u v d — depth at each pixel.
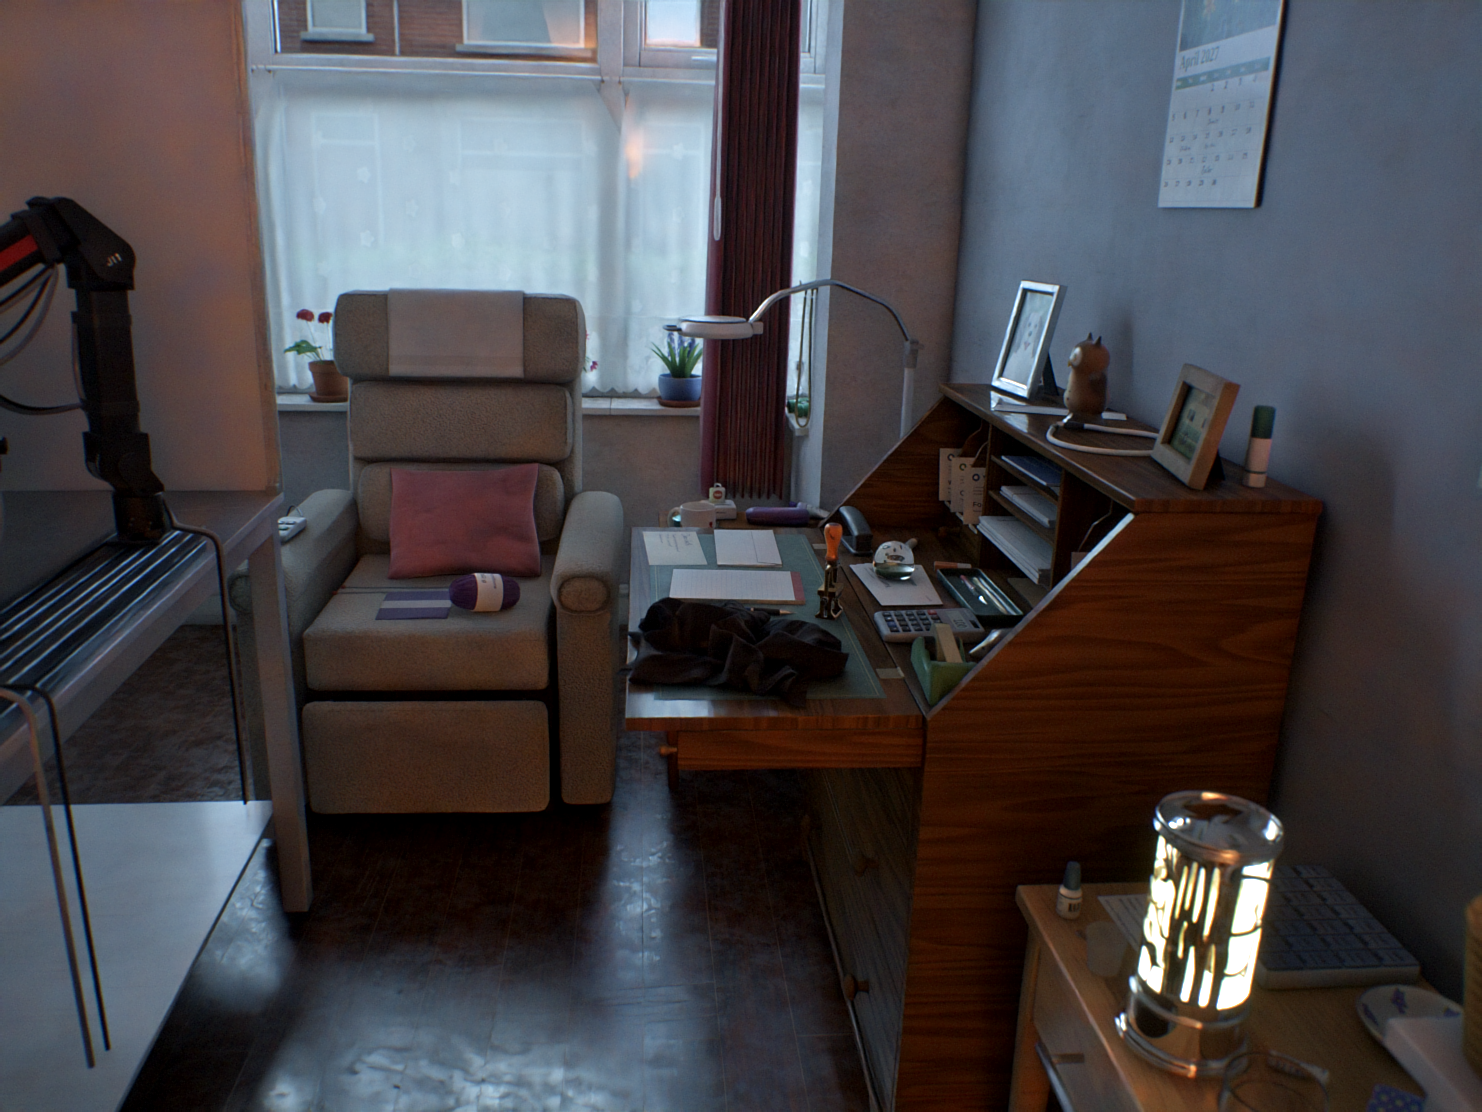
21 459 1.940
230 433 1.969
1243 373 1.563
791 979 2.071
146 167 1.834
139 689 3.192
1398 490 1.238
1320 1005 1.109
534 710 2.391
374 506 2.806
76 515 1.814
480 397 2.814
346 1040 1.880
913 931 1.470
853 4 2.789
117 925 1.771
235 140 1.838
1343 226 1.335
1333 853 1.351
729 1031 1.933
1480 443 1.114
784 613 1.731
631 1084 1.807
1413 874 1.208
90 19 1.763
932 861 1.442
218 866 1.940
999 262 2.635
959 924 1.473
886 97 2.858
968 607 1.752
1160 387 1.815
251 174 1.837
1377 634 1.273
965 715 1.387
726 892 2.331
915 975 1.490
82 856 1.953
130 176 1.835
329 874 2.346
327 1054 1.847
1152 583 1.358
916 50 2.832
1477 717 1.116
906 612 1.713
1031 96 2.416
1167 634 1.379
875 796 1.692
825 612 1.753
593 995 2.011
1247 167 1.535
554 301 2.795
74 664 1.227
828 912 2.103
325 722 2.354
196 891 1.867
